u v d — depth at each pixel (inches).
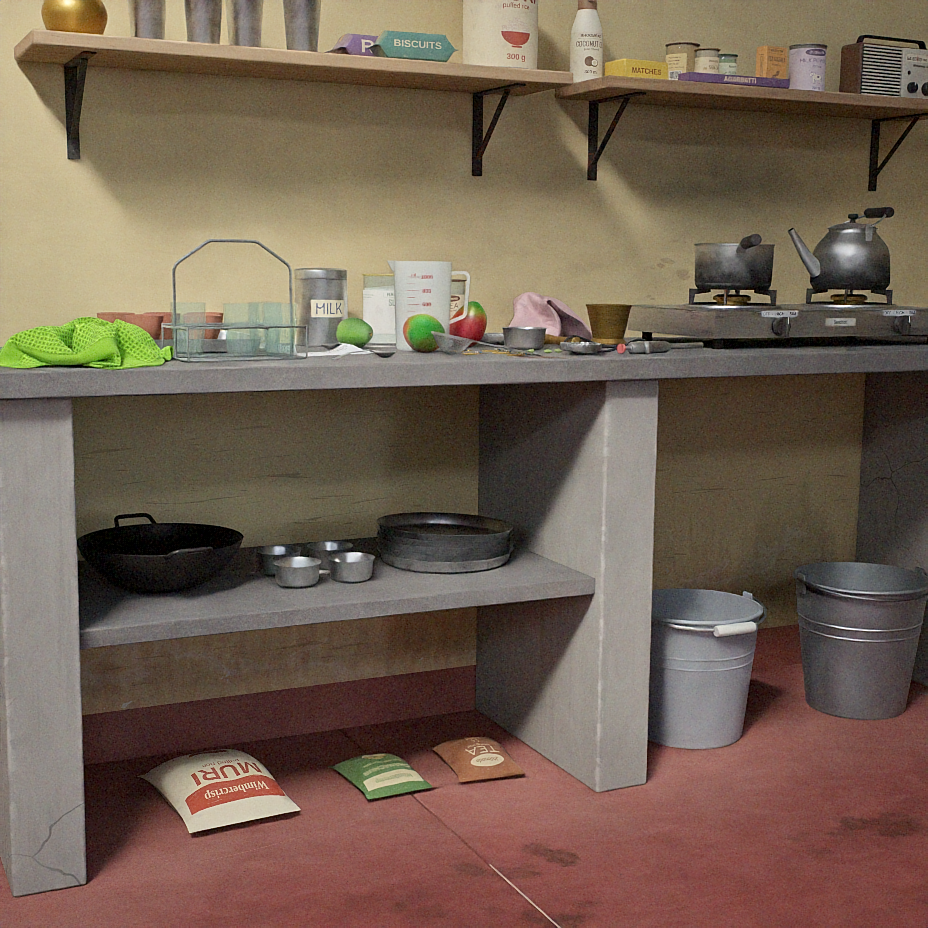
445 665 116.16
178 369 81.19
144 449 102.72
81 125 97.63
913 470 125.88
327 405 108.41
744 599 114.15
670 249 119.94
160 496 103.73
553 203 114.44
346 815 95.32
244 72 99.33
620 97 110.32
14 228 96.67
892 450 128.19
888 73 119.84
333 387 85.47
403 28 106.78
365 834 92.23
